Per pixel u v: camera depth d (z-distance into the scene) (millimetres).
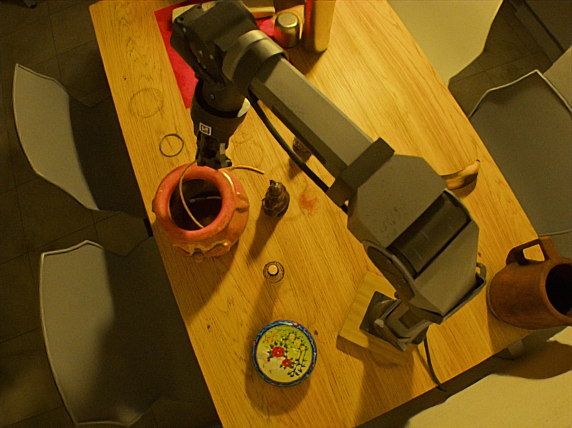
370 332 659
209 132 473
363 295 682
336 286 704
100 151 1074
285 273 712
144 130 807
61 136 920
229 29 329
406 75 842
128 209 1017
